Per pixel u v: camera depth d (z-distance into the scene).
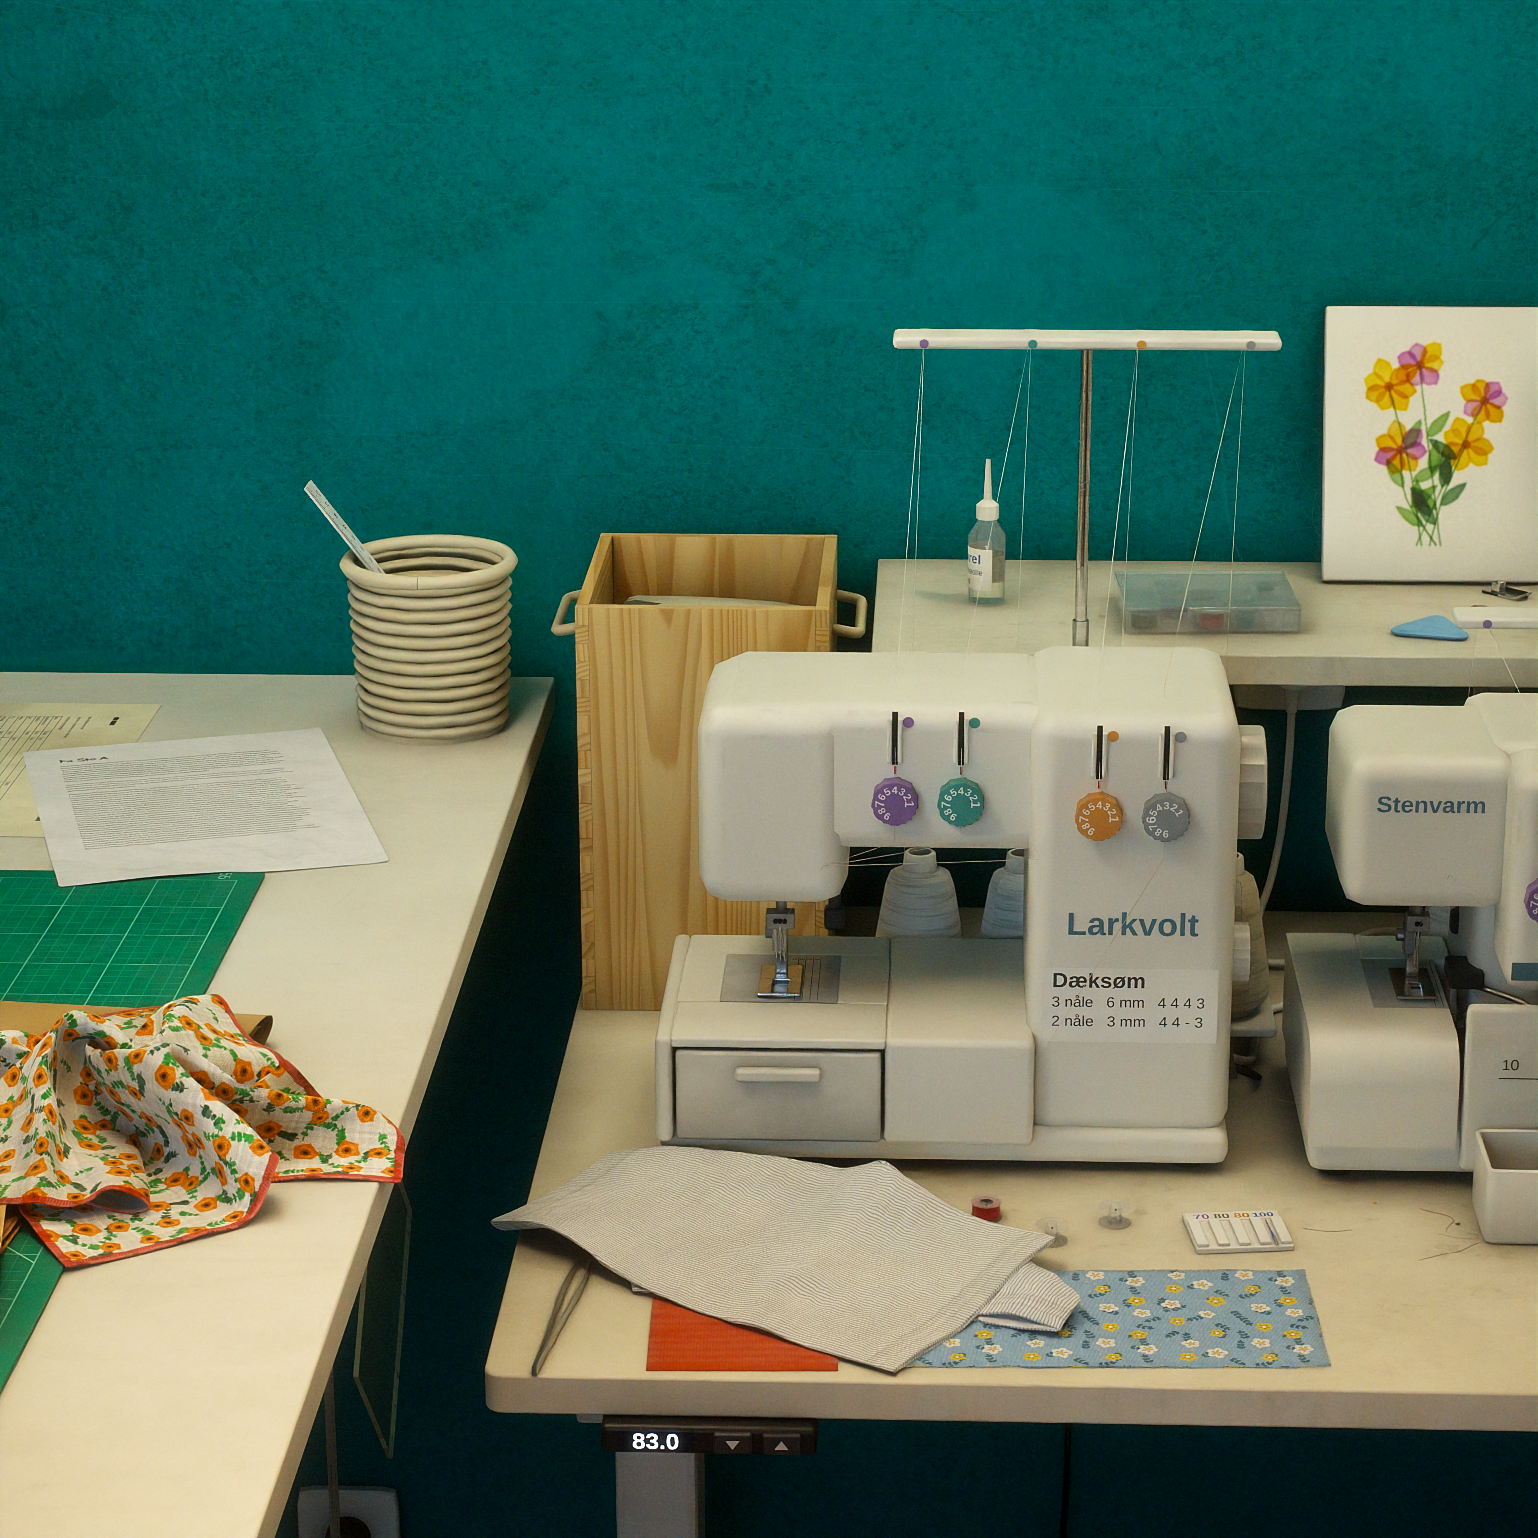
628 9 2.744
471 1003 2.988
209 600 2.896
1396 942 2.562
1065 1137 2.441
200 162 2.792
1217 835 2.378
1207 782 2.366
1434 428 2.774
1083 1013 2.417
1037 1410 2.176
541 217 2.793
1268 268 2.780
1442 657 2.607
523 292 2.811
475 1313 3.071
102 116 2.785
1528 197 2.756
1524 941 2.378
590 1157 2.476
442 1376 3.090
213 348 2.835
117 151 2.793
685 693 2.645
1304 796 2.904
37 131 2.791
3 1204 1.917
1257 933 2.606
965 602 2.742
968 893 2.941
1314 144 2.751
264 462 2.860
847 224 2.784
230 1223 1.928
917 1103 2.426
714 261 2.797
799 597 2.823
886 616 2.708
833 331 2.810
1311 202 2.764
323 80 2.770
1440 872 2.397
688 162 2.776
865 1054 2.417
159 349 2.837
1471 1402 2.162
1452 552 2.777
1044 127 2.756
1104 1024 2.419
